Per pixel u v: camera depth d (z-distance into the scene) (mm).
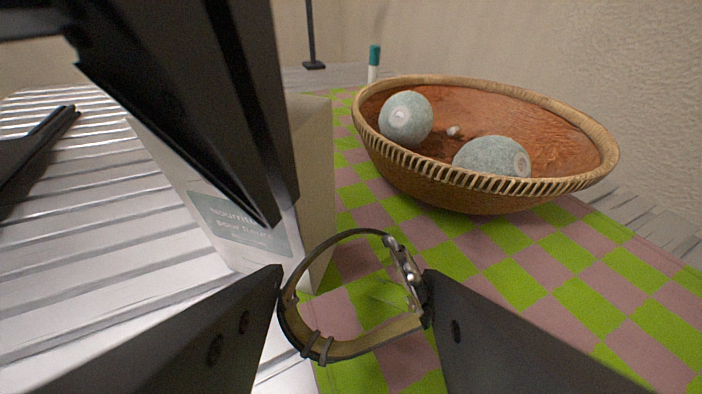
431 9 628
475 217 263
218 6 52
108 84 66
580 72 381
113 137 369
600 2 341
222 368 69
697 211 309
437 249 229
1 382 145
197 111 51
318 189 142
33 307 185
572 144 288
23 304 181
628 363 163
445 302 101
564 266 219
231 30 55
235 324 76
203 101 51
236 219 141
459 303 88
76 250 216
